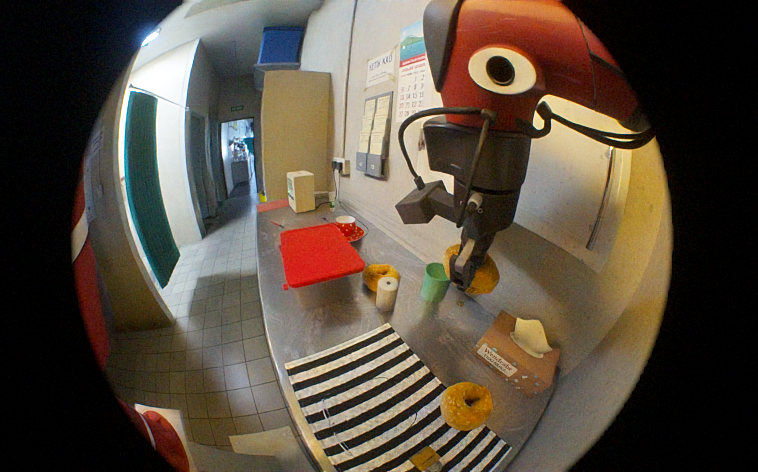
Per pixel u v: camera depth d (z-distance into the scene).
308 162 1.261
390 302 0.446
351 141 0.945
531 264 0.334
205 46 0.901
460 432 0.182
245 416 0.581
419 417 0.223
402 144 0.196
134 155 0.434
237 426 0.495
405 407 0.243
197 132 2.095
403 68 0.498
